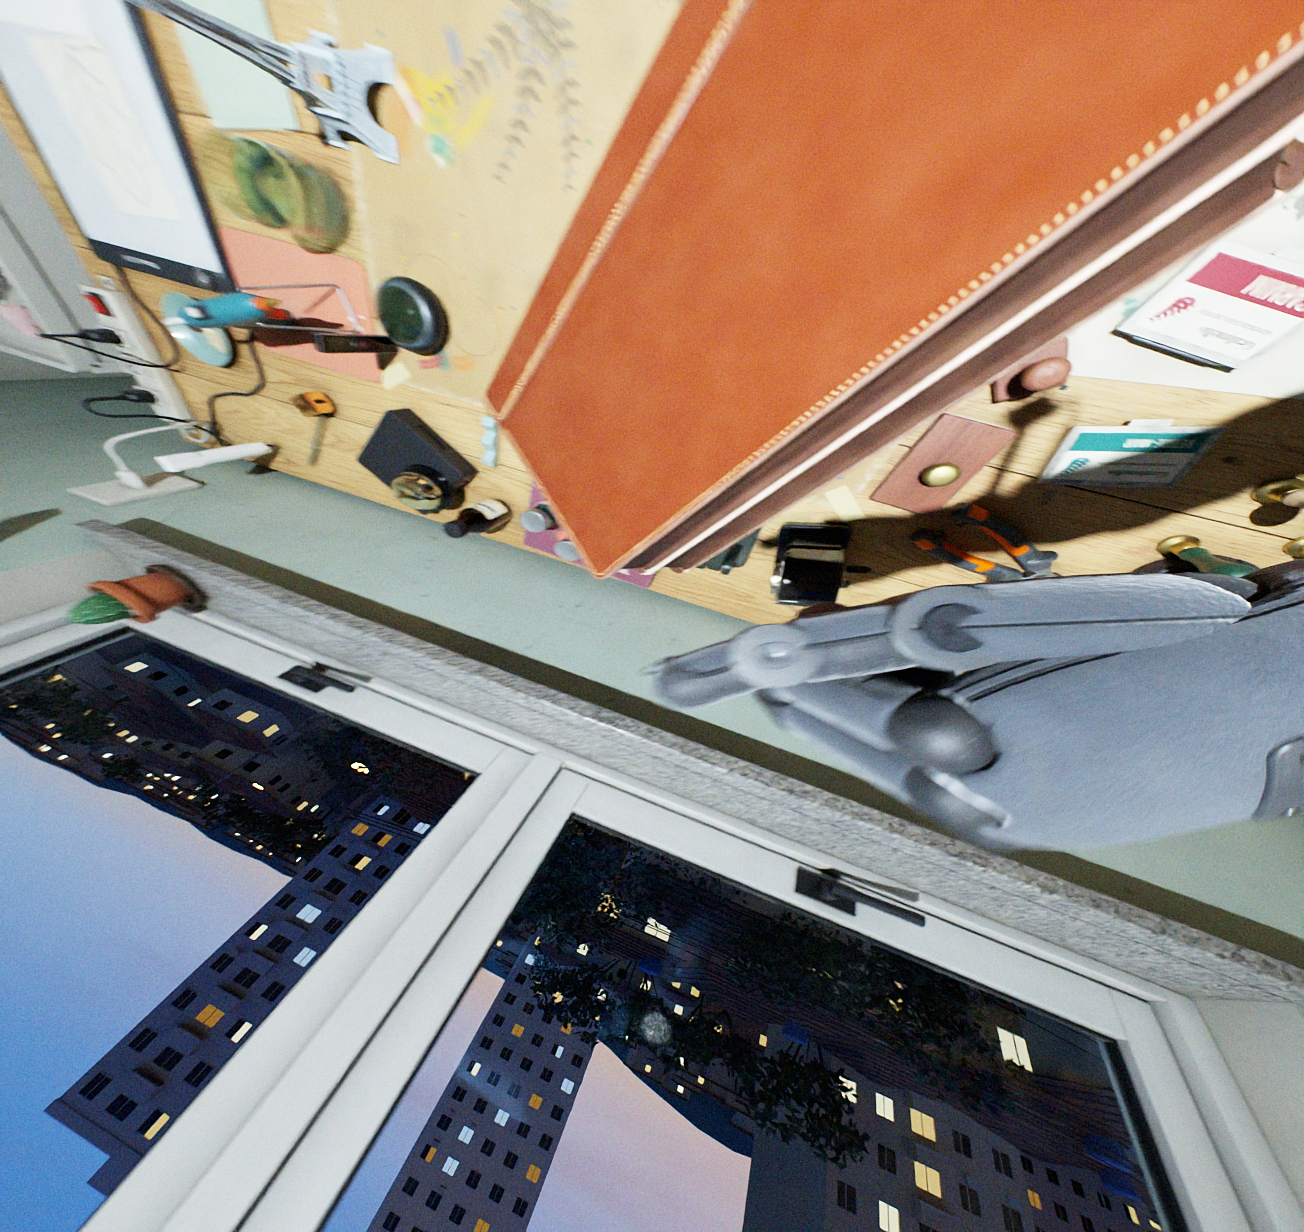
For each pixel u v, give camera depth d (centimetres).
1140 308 29.9
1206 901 41.0
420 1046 30.1
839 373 21.5
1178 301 29.1
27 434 75.3
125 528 58.8
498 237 41.1
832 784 44.5
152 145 45.4
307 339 55.9
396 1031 30.5
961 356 22.2
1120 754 7.2
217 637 56.1
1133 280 21.1
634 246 28.7
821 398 22.3
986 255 17.1
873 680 9.7
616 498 33.9
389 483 64.9
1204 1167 31.9
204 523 62.8
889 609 9.3
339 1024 29.3
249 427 72.0
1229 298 28.3
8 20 41.9
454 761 48.5
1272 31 12.3
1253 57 12.6
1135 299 30.5
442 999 32.2
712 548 40.5
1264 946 38.3
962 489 42.4
